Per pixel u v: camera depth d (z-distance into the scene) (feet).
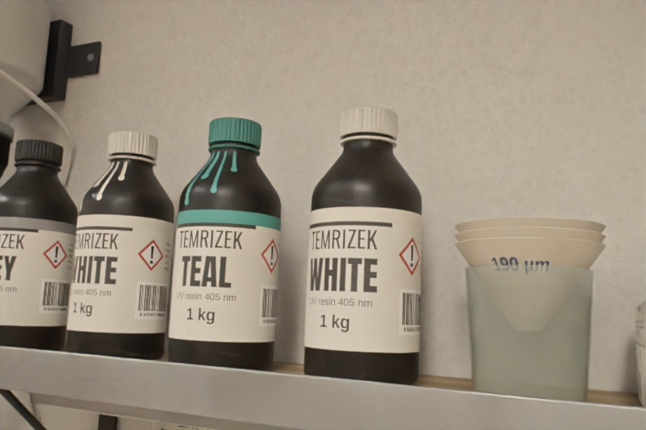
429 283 1.872
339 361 1.457
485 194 1.839
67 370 1.541
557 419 1.064
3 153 2.380
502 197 1.817
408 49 2.011
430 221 1.898
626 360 1.624
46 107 2.366
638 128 1.691
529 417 1.083
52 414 2.421
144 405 1.428
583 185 1.729
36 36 2.410
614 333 1.644
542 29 1.839
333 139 2.078
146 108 2.445
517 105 1.838
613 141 1.713
